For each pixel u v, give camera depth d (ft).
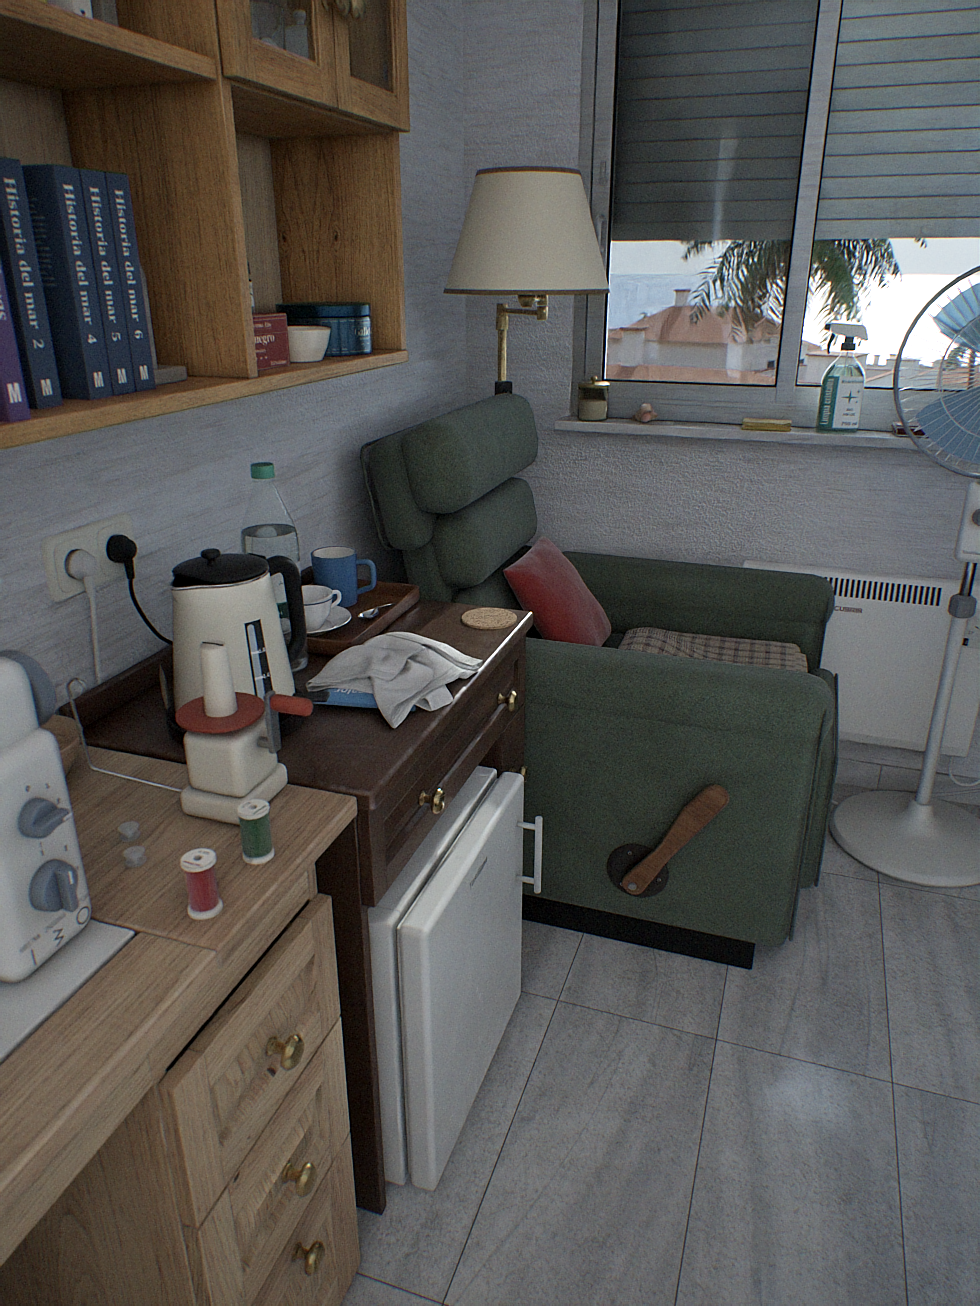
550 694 5.752
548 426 8.049
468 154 7.455
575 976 6.058
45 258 3.015
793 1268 4.288
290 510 5.630
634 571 7.492
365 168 4.797
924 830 7.297
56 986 2.494
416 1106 4.343
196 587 3.665
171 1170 2.716
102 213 3.104
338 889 3.824
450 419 5.970
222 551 5.019
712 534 7.923
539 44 7.005
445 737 4.361
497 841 4.813
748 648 6.921
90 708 4.062
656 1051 5.477
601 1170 4.755
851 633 7.587
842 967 6.135
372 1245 4.390
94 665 4.197
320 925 3.319
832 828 7.560
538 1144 4.896
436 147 6.959
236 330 3.711
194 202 3.573
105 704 4.150
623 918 6.289
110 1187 2.849
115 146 3.596
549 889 6.323
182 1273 2.894
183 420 4.573
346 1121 3.774
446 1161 4.656
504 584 6.736
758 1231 4.453
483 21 7.072
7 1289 3.329
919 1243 4.398
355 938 3.894
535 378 7.934
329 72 3.928
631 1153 4.846
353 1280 4.238
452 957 4.325
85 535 4.005
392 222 4.852
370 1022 4.071
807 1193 4.636
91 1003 2.441
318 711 4.200
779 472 7.559
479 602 6.335
